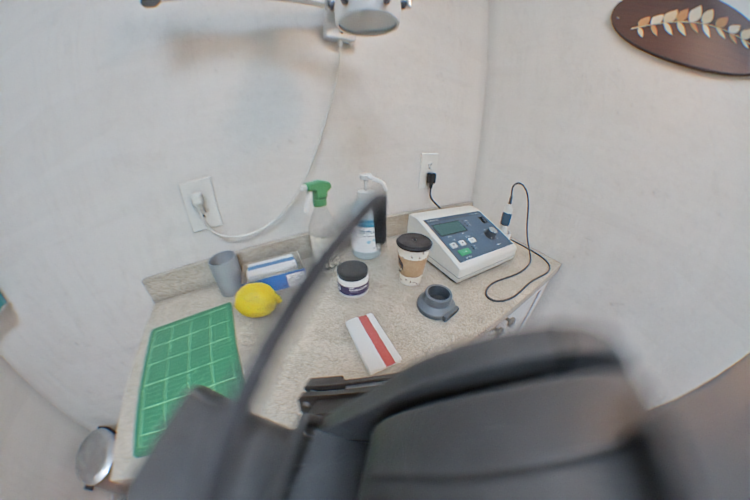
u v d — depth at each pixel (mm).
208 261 438
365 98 504
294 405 278
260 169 470
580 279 565
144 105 260
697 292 226
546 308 704
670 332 299
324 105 467
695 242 223
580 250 549
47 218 196
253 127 414
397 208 739
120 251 350
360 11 206
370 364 336
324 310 454
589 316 549
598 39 265
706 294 201
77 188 232
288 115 439
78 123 180
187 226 432
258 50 327
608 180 415
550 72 436
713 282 182
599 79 324
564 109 454
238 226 505
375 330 398
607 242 462
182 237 435
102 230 305
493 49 553
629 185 364
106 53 150
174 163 355
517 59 503
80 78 138
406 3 214
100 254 318
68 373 309
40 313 221
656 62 167
